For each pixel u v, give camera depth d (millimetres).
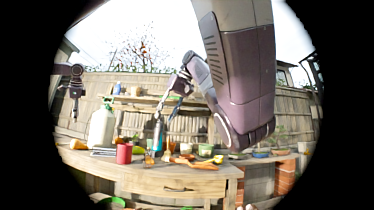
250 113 123
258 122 133
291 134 1215
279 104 1360
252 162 751
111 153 585
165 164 553
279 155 820
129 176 447
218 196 436
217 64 119
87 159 427
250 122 130
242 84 104
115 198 704
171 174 440
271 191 974
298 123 1282
